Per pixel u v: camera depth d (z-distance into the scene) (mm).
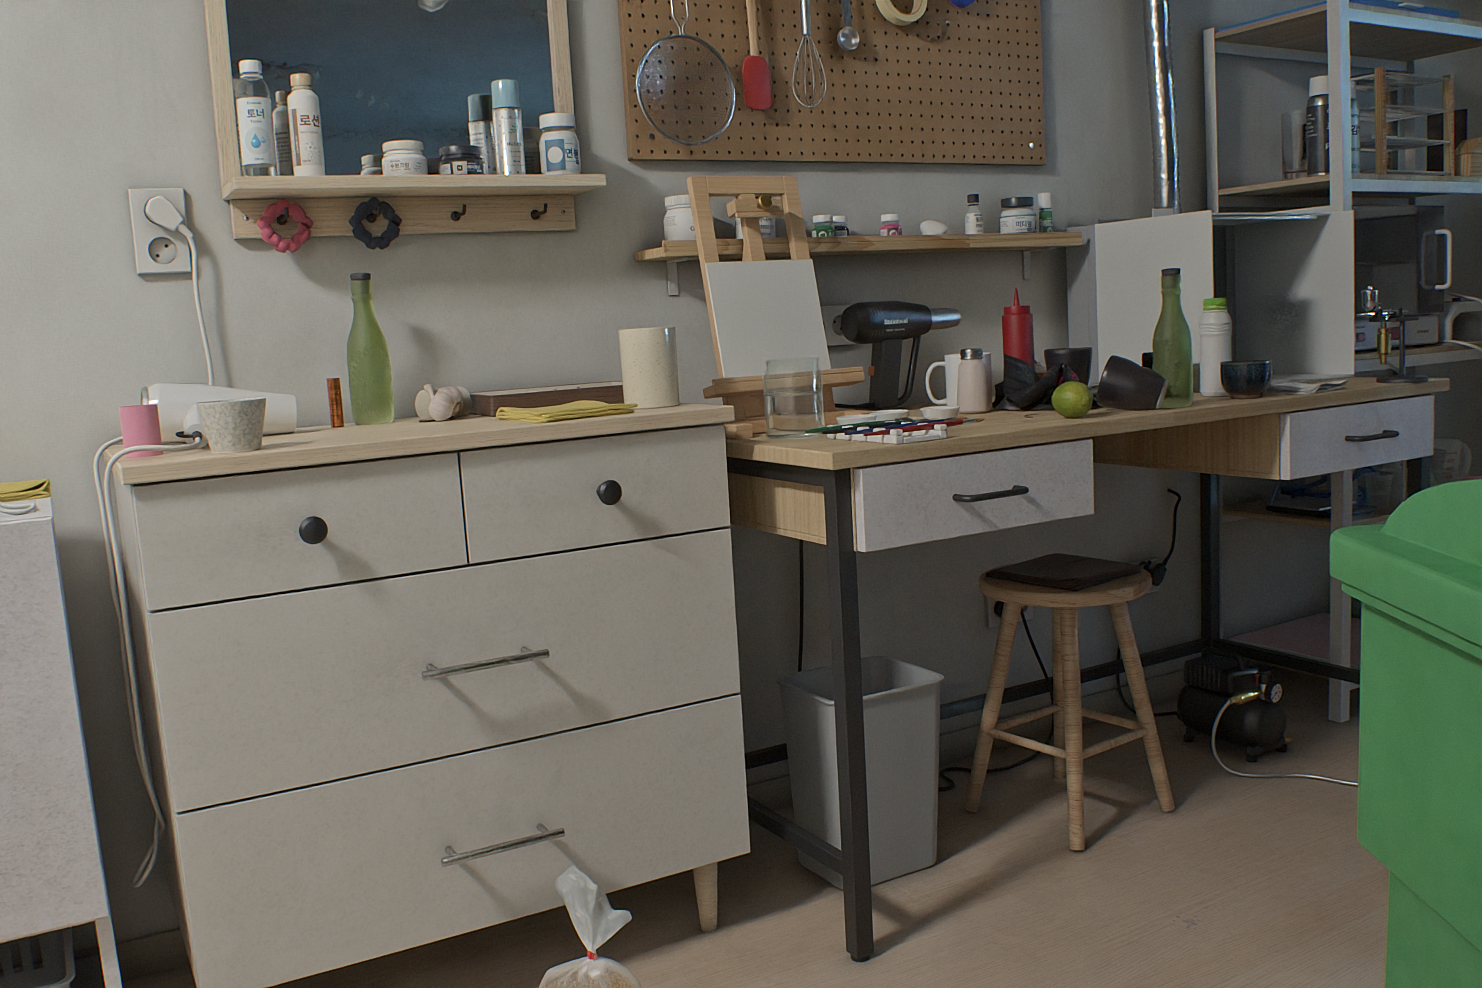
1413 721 708
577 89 2094
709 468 1805
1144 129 2728
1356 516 2699
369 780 1606
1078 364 2251
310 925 1584
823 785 2040
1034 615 2695
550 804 1732
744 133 2233
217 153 1833
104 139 1758
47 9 1706
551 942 1926
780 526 1902
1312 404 2148
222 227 1846
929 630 2559
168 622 1472
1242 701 2452
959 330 2528
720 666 1844
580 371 2143
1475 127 3330
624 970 1558
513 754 1699
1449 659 665
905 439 1731
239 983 1547
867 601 2477
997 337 2577
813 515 1817
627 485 1745
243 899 1541
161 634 1469
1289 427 2127
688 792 1836
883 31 2356
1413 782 711
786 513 1882
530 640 1696
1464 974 714
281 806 1554
